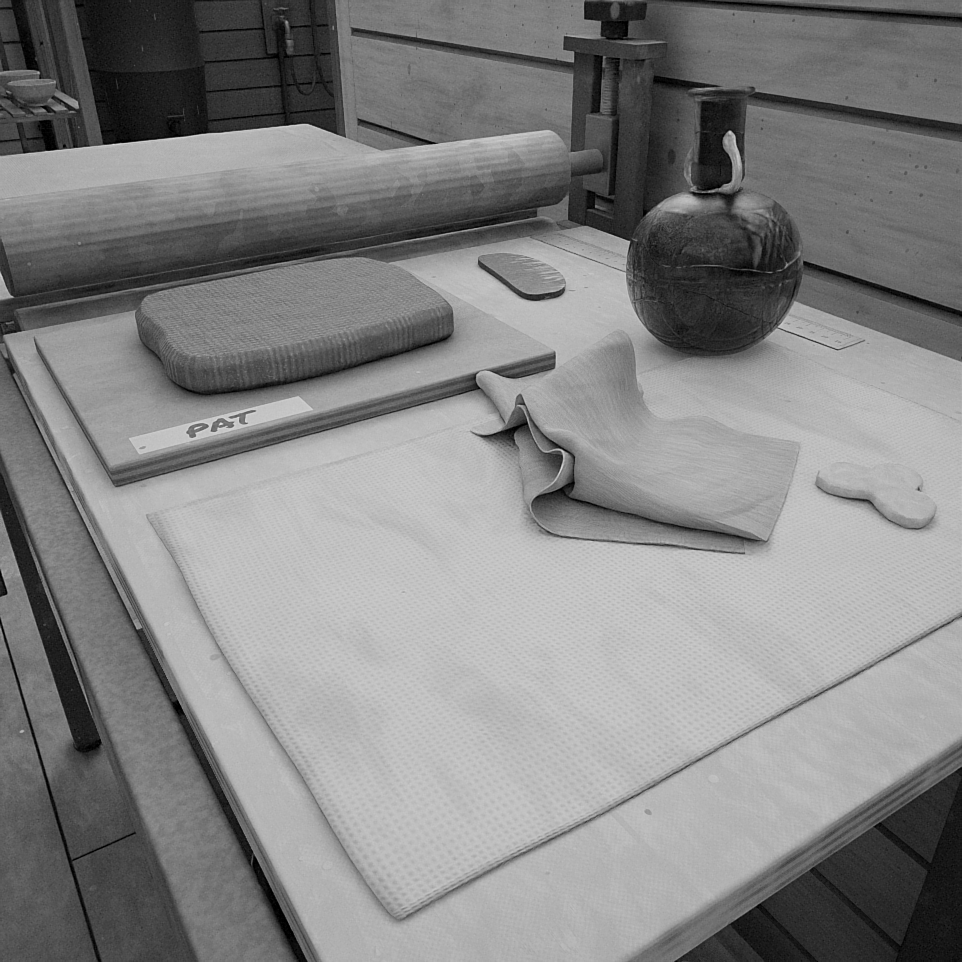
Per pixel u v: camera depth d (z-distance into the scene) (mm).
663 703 316
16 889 1226
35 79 2807
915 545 396
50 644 1323
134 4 3434
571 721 309
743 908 266
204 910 274
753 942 1095
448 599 366
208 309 559
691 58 804
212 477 454
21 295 637
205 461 465
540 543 400
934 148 642
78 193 637
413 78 1207
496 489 438
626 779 288
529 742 300
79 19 3773
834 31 682
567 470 416
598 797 282
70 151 1137
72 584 413
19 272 615
